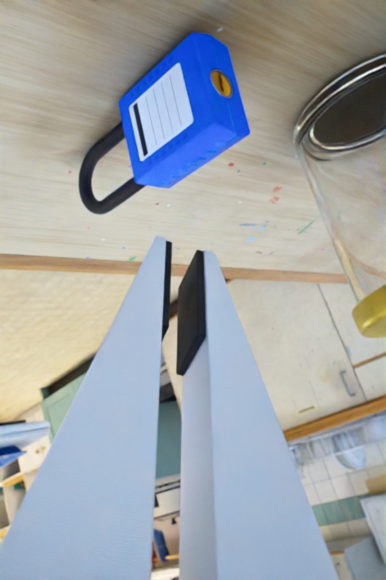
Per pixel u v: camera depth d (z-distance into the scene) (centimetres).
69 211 31.3
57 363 379.6
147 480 9.9
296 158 32.7
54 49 20.7
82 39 20.6
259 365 270.4
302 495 10.6
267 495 10.4
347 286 236.6
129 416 10.7
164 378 350.9
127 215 33.5
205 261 15.0
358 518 295.4
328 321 243.1
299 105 28.0
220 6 20.9
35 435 168.8
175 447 360.6
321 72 26.1
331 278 56.6
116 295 293.5
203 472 10.9
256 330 271.7
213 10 21.0
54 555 8.5
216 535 9.5
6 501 507.6
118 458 10.0
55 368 389.5
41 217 31.1
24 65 21.0
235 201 35.6
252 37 22.8
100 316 316.6
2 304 264.6
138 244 37.6
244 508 10.0
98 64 21.9
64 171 27.8
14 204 29.2
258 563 9.4
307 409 250.8
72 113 24.1
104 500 9.4
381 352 225.7
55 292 268.5
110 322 330.9
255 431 11.3
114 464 9.9
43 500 9.1
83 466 9.7
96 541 8.9
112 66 22.2
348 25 23.7
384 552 273.1
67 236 33.9
